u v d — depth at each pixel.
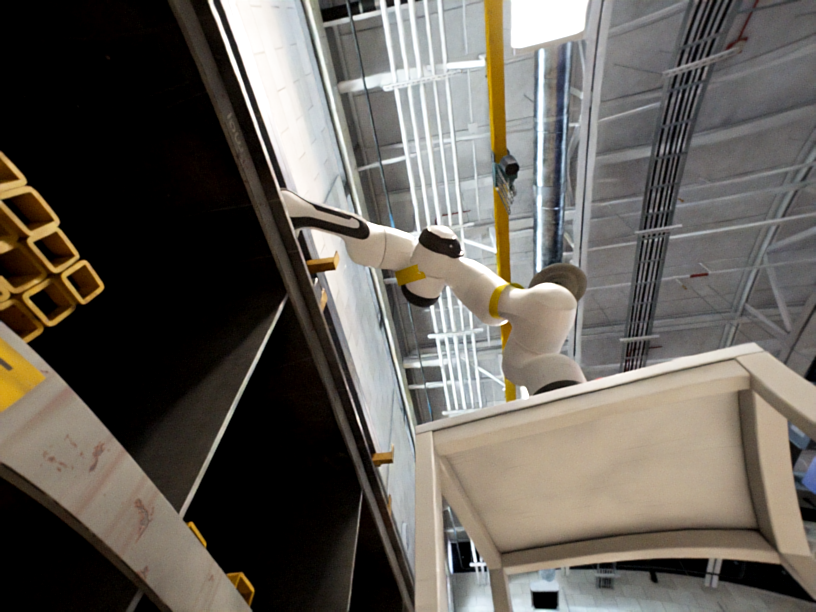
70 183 0.546
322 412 0.763
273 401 0.751
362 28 4.856
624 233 6.096
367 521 0.953
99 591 0.295
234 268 0.603
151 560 0.289
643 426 0.592
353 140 5.115
